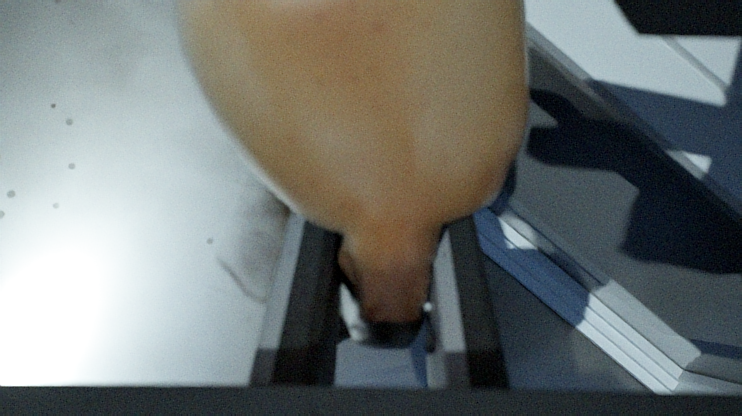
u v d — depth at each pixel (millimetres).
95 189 330
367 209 90
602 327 351
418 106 79
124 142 335
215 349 329
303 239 109
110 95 336
